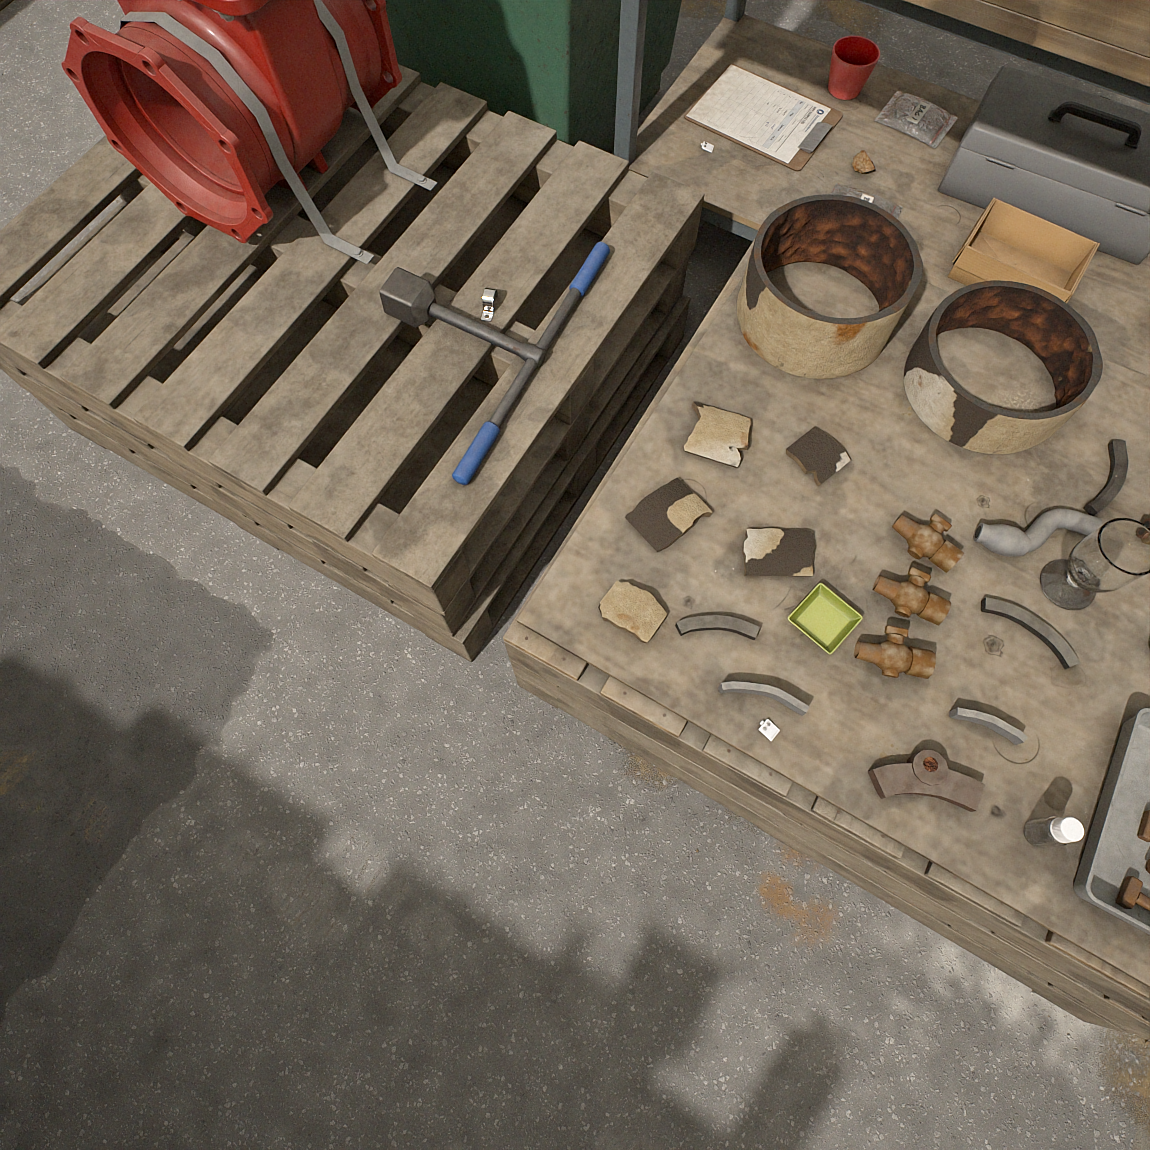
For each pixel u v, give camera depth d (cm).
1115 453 136.0
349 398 158.4
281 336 146.3
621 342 161.0
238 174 131.9
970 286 137.4
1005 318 143.4
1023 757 118.6
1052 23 114.9
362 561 138.9
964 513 133.5
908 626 126.2
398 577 134.2
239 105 129.4
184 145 149.6
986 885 112.0
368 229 155.3
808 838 136.6
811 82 193.5
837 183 181.3
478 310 148.0
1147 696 121.9
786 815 130.5
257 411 140.0
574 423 154.9
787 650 124.8
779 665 123.9
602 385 174.7
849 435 139.2
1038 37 117.2
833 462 135.4
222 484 147.5
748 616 126.9
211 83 126.1
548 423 140.6
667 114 189.7
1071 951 109.9
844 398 142.0
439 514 132.4
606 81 189.9
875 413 140.8
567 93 175.5
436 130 165.2
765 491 135.2
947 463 137.1
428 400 140.7
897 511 133.7
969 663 123.9
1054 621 126.4
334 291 158.5
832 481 135.9
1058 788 116.9
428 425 138.8
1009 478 135.9
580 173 160.6
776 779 118.7
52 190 159.5
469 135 167.4
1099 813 113.9
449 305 148.4
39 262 153.4
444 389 141.5
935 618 123.3
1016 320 143.0
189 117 149.6
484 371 153.6
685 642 125.4
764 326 138.5
